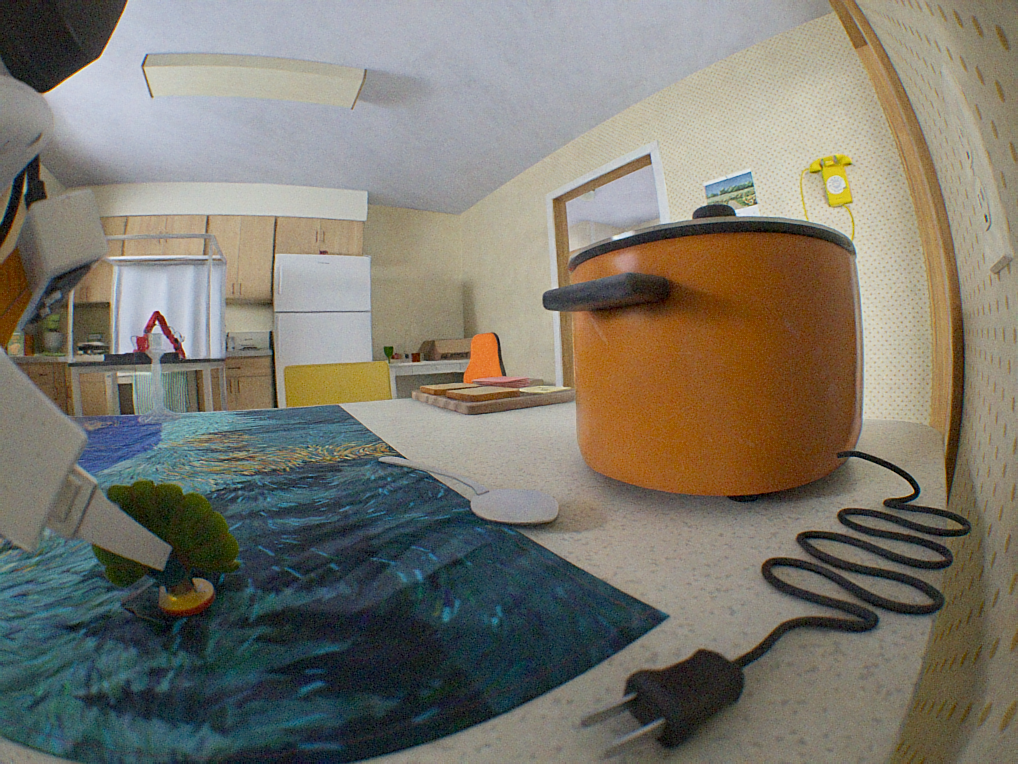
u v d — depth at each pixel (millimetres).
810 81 1219
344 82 1669
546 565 169
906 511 141
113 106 1264
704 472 203
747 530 176
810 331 190
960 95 83
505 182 3421
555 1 1291
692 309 208
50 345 1660
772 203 1518
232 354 2489
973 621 59
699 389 206
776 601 112
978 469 145
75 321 2128
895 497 161
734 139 1629
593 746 63
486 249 3772
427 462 359
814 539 149
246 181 2743
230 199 2704
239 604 117
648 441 226
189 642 84
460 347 3658
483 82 1922
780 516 183
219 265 2203
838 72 1090
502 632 119
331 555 173
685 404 211
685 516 208
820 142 1262
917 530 118
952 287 270
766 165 1511
